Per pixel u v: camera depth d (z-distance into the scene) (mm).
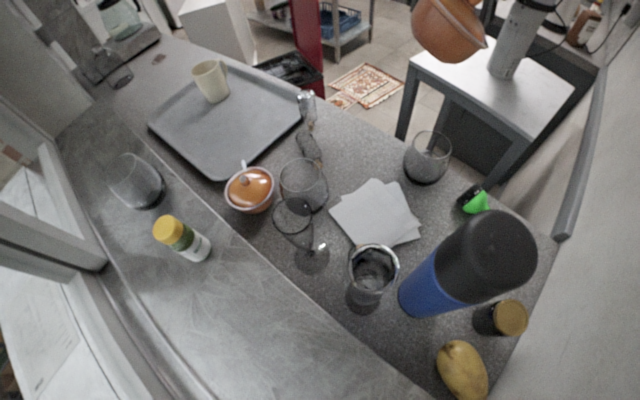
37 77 439
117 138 526
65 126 574
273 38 2366
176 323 354
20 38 353
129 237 415
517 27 491
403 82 1937
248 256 392
